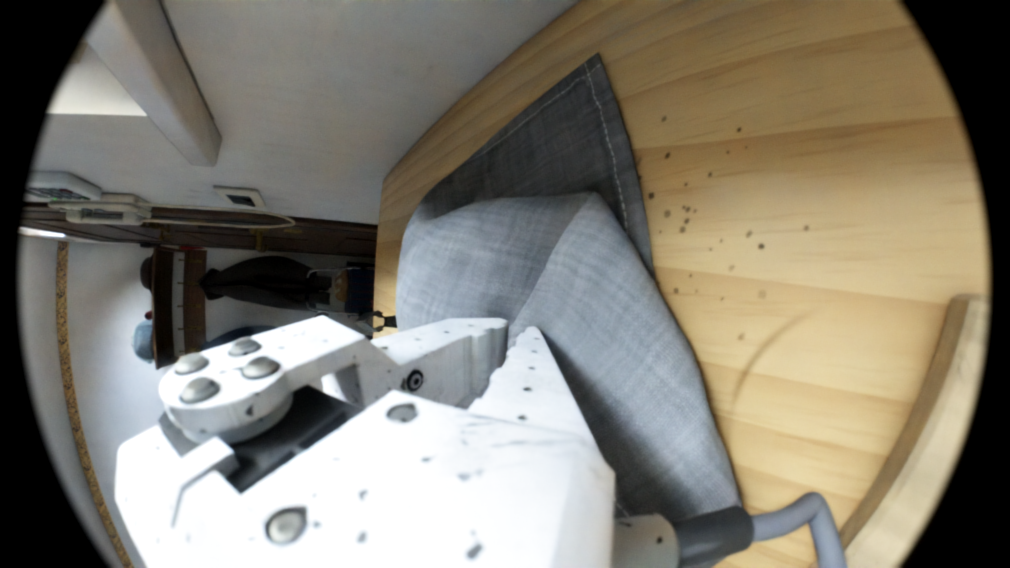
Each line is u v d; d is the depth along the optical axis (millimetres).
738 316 65
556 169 119
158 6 60
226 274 1384
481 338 86
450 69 172
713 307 70
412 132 263
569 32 114
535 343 83
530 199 109
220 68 128
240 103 173
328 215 622
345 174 369
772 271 58
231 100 166
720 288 69
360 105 209
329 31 124
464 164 169
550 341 97
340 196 475
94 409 823
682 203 78
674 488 57
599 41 100
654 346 70
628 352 75
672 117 79
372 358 53
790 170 53
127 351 1021
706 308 72
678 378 65
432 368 72
